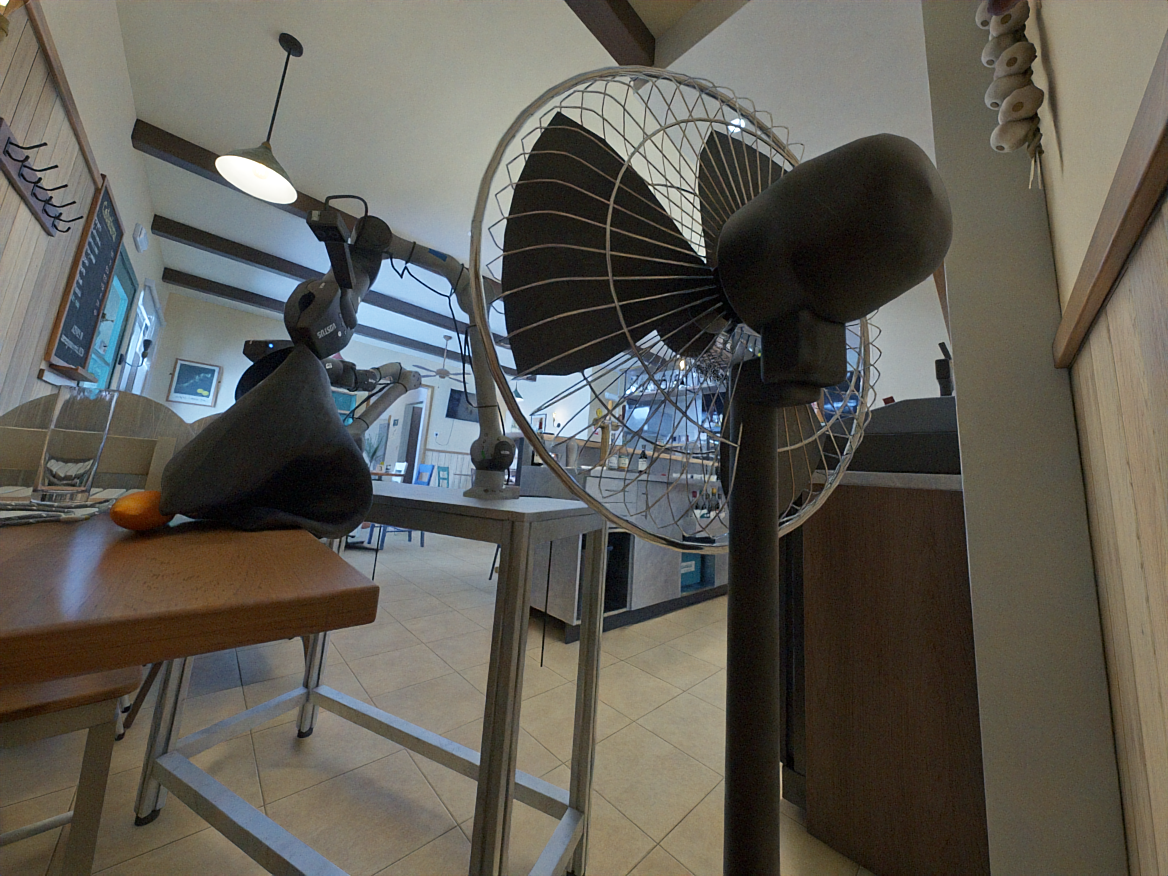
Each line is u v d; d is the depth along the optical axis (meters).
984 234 0.850
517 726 0.588
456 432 7.523
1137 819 0.547
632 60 1.690
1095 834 0.632
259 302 4.800
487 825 0.553
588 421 6.531
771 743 0.241
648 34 1.682
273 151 2.521
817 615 1.039
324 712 1.304
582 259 0.288
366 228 0.729
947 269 0.886
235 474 0.443
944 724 0.842
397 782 1.039
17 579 0.249
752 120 0.386
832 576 1.030
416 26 1.741
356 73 1.974
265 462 0.469
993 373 0.806
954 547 0.876
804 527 1.094
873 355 2.029
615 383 7.075
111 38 1.760
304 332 0.560
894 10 1.391
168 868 0.776
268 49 1.882
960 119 0.912
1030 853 0.675
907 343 1.936
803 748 1.030
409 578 2.930
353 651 1.739
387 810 0.952
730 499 0.280
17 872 0.742
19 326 1.559
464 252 3.557
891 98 1.701
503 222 3.087
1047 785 0.674
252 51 1.896
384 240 0.749
